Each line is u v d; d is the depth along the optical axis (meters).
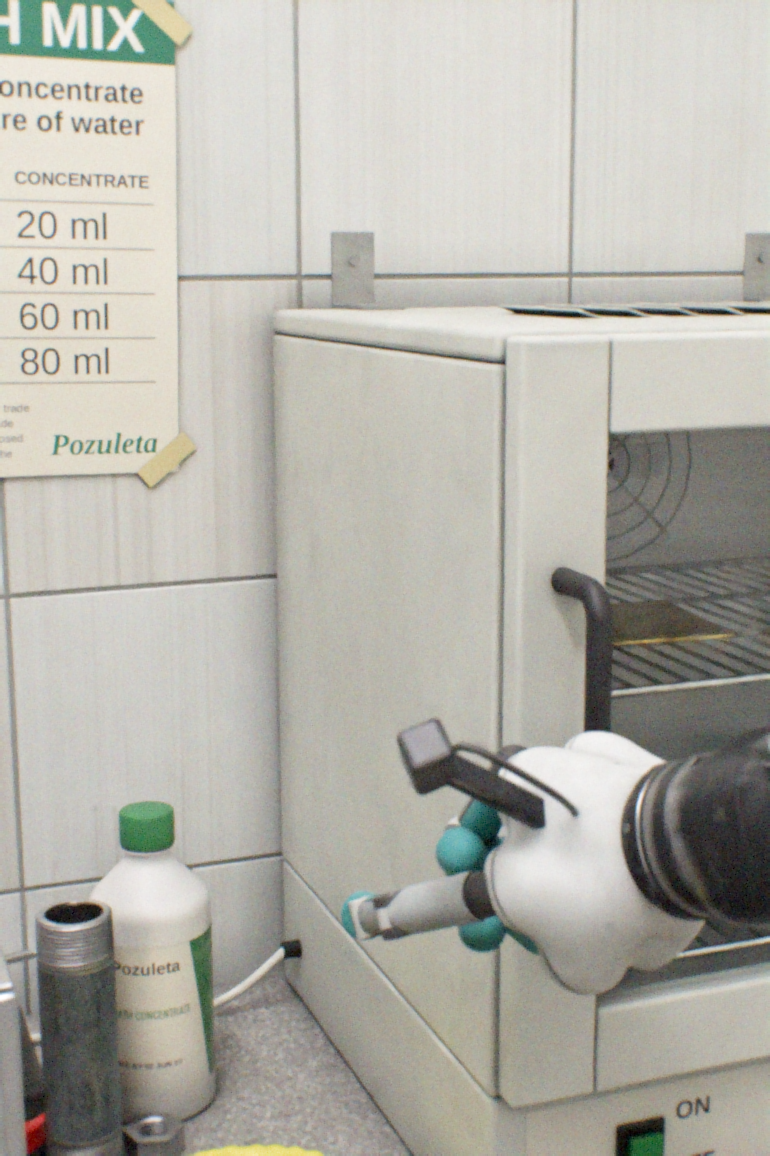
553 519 0.717
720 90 1.133
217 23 1.001
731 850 0.532
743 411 0.742
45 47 0.965
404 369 0.822
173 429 1.035
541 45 1.079
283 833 1.100
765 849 0.523
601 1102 0.809
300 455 1.000
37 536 1.018
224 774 1.093
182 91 1.001
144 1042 0.922
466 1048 0.809
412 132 1.058
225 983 1.121
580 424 0.713
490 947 0.658
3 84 0.960
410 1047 0.888
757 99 1.145
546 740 0.737
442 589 0.795
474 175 1.079
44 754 1.046
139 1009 0.918
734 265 1.163
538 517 0.714
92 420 1.015
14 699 1.034
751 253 1.165
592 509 0.723
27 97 0.966
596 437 0.718
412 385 0.813
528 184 1.094
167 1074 0.928
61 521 1.022
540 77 1.083
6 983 0.649
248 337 1.044
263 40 1.013
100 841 1.070
